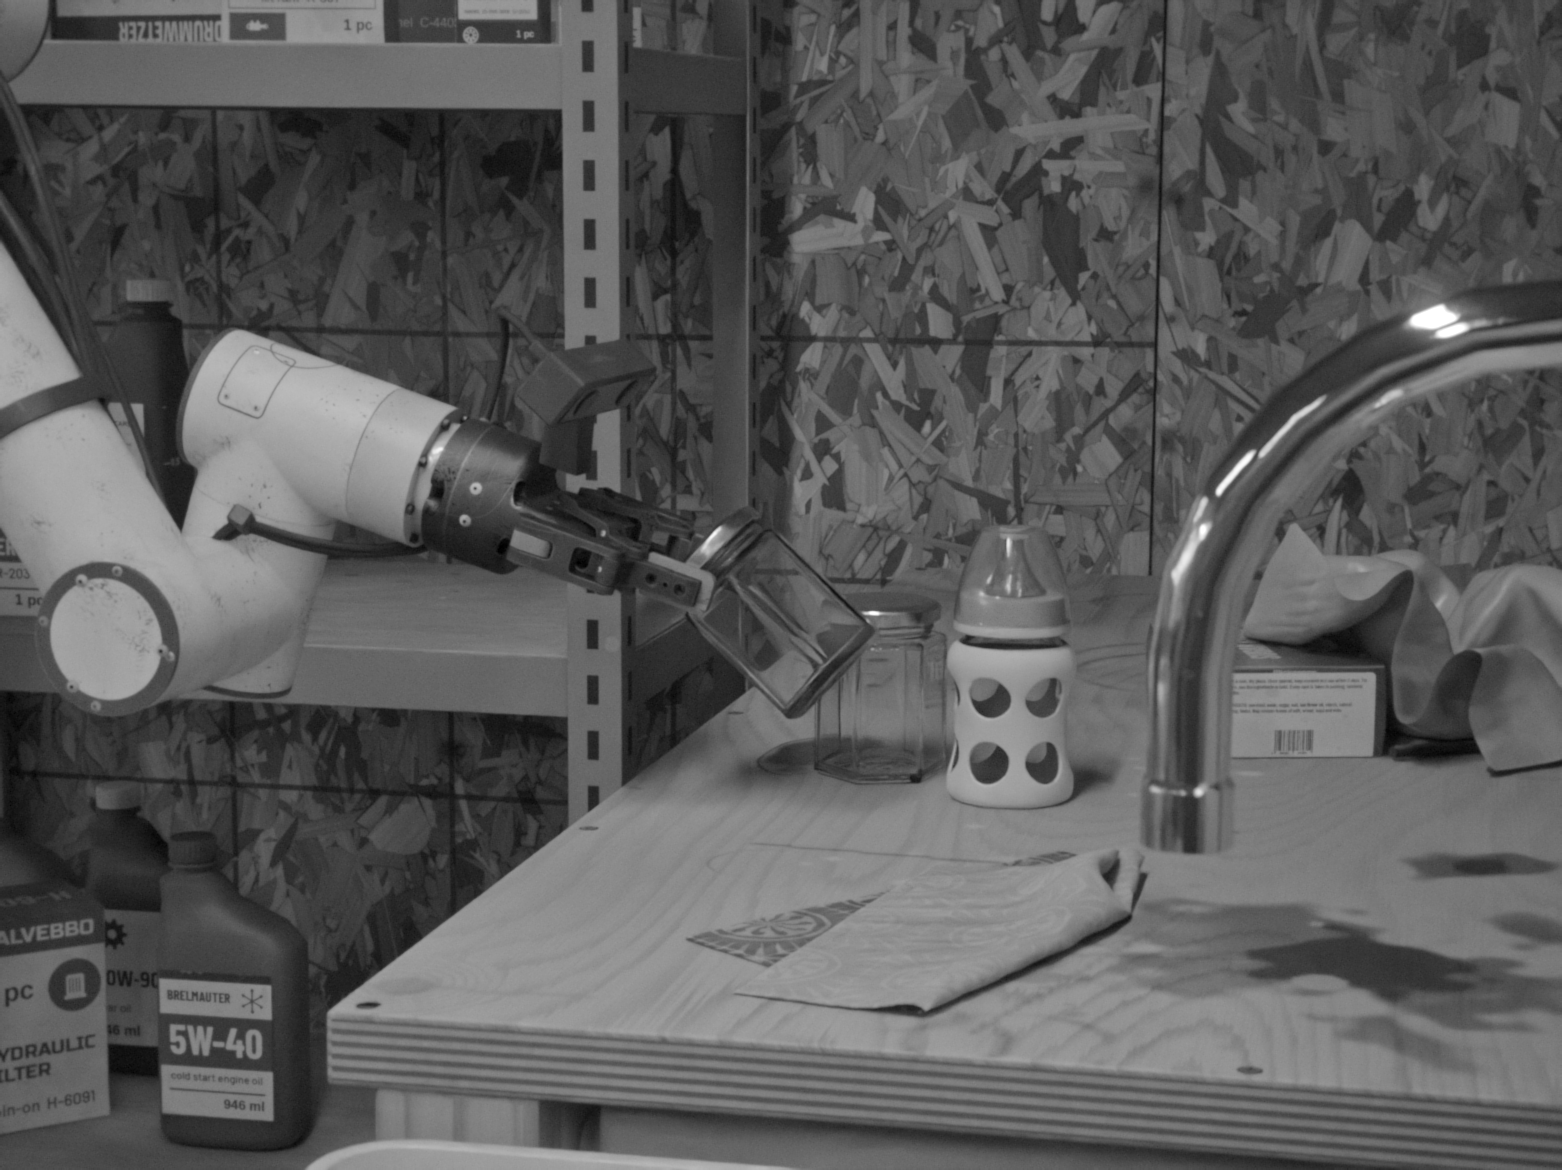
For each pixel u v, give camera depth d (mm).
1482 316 761
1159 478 2422
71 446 1517
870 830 1533
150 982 2373
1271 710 1712
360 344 2553
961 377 2444
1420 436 2371
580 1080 1196
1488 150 2326
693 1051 1183
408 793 2609
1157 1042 1178
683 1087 1187
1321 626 1733
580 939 1323
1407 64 2329
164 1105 2219
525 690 2006
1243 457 781
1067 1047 1171
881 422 2465
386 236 2532
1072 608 2261
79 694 1515
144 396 2295
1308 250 2367
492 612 2175
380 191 2527
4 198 1545
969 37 2399
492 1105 1208
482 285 2521
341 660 2031
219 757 2642
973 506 2459
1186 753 795
